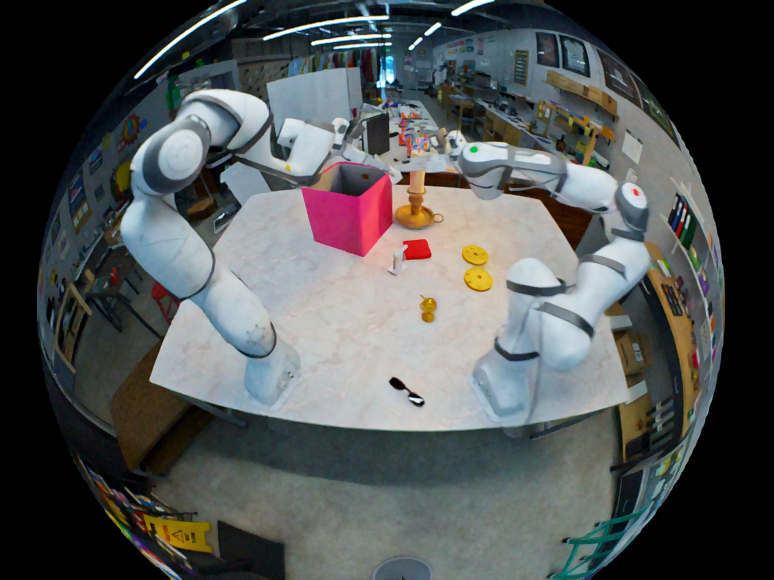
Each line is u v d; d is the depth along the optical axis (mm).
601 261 354
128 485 680
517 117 2897
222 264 458
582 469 1053
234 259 1067
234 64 2946
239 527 945
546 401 640
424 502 1108
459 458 1251
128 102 1270
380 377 725
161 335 1791
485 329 806
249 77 4239
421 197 1058
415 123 2180
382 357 763
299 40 5610
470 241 1074
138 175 192
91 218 1932
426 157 716
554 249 1050
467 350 765
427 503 1103
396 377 710
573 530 760
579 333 350
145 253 252
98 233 2142
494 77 3472
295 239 1120
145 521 380
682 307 695
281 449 1302
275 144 4742
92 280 1284
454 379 711
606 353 706
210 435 1313
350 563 870
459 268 974
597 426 1212
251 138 345
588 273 369
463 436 1329
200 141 222
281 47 4693
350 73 2035
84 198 1463
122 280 1236
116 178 2136
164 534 458
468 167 507
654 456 620
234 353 777
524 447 1239
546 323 392
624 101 701
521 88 2681
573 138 1950
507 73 2897
